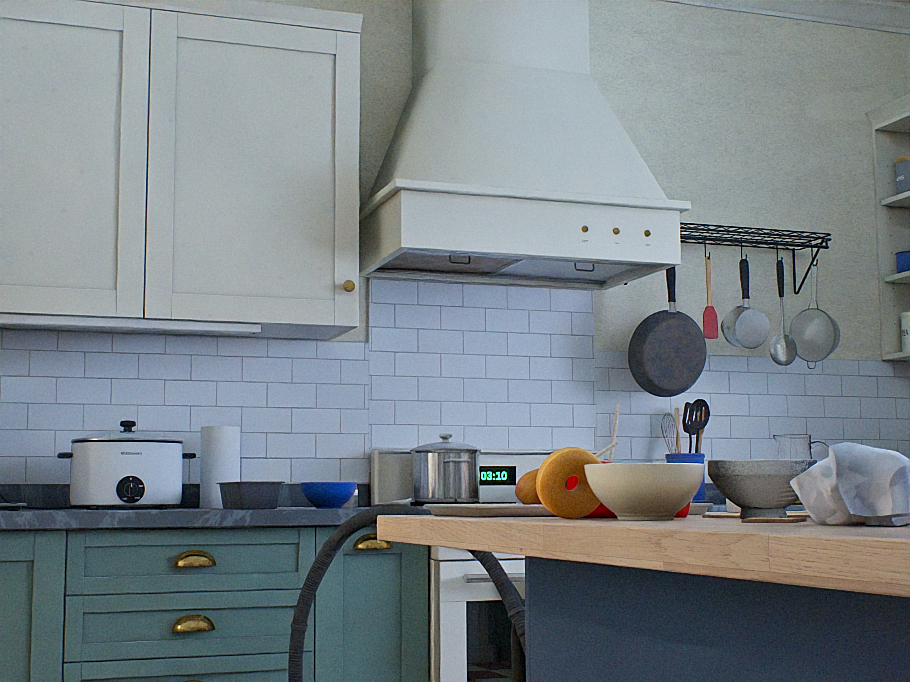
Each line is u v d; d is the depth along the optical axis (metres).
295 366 3.876
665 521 1.506
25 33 3.413
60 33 3.443
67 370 3.657
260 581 3.184
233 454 3.628
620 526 1.294
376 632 3.274
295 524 3.193
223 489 3.387
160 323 3.455
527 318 4.145
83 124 3.437
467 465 3.708
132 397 3.708
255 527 3.209
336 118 3.665
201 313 3.477
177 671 3.095
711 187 4.437
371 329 3.968
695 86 4.460
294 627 2.704
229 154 3.559
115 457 3.321
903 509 1.180
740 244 4.450
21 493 3.568
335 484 3.330
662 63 4.427
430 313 4.037
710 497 4.278
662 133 4.396
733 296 4.418
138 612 3.088
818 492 1.251
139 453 3.340
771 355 4.180
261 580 3.185
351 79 3.693
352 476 3.897
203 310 3.480
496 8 3.904
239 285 3.528
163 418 3.731
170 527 3.146
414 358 4.003
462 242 3.567
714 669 1.610
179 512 3.103
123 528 3.109
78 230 3.402
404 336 4.000
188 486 3.720
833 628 1.384
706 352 4.089
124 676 3.054
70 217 3.399
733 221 4.451
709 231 4.415
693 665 1.659
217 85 3.569
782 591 1.477
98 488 3.311
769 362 4.426
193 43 3.560
